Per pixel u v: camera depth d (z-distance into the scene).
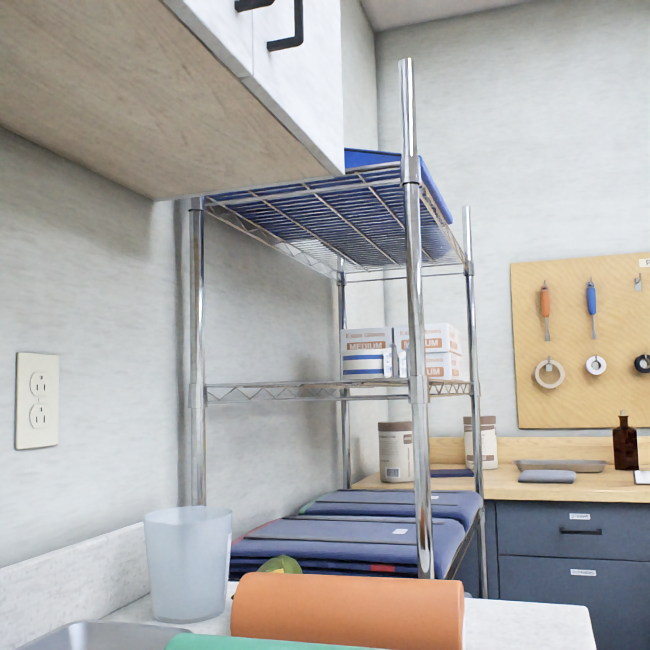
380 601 0.667
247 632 0.686
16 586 0.705
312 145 0.858
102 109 0.731
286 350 1.612
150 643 0.702
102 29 0.573
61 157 0.873
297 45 0.702
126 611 0.862
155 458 1.045
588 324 2.417
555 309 2.457
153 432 1.044
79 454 0.875
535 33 2.575
